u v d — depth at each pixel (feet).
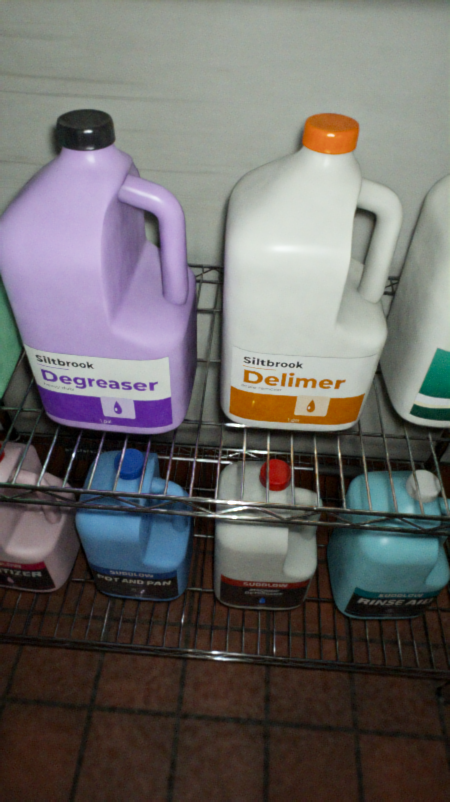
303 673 3.179
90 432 3.697
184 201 2.415
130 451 2.423
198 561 3.644
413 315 1.764
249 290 1.472
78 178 1.348
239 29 1.922
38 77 2.084
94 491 1.706
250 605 2.847
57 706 3.025
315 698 3.089
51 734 2.932
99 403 1.745
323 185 1.375
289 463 3.751
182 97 2.100
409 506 2.380
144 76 2.055
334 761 2.882
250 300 1.494
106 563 2.617
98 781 2.794
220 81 2.049
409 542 2.365
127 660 3.202
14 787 2.767
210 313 2.868
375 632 3.353
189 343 1.759
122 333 1.527
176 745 2.913
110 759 2.861
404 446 3.566
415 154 2.194
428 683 3.160
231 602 2.843
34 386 3.393
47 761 2.847
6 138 2.265
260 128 2.163
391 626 3.381
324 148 1.344
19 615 3.365
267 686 3.126
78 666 3.172
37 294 1.447
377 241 1.570
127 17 1.919
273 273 1.415
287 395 1.748
